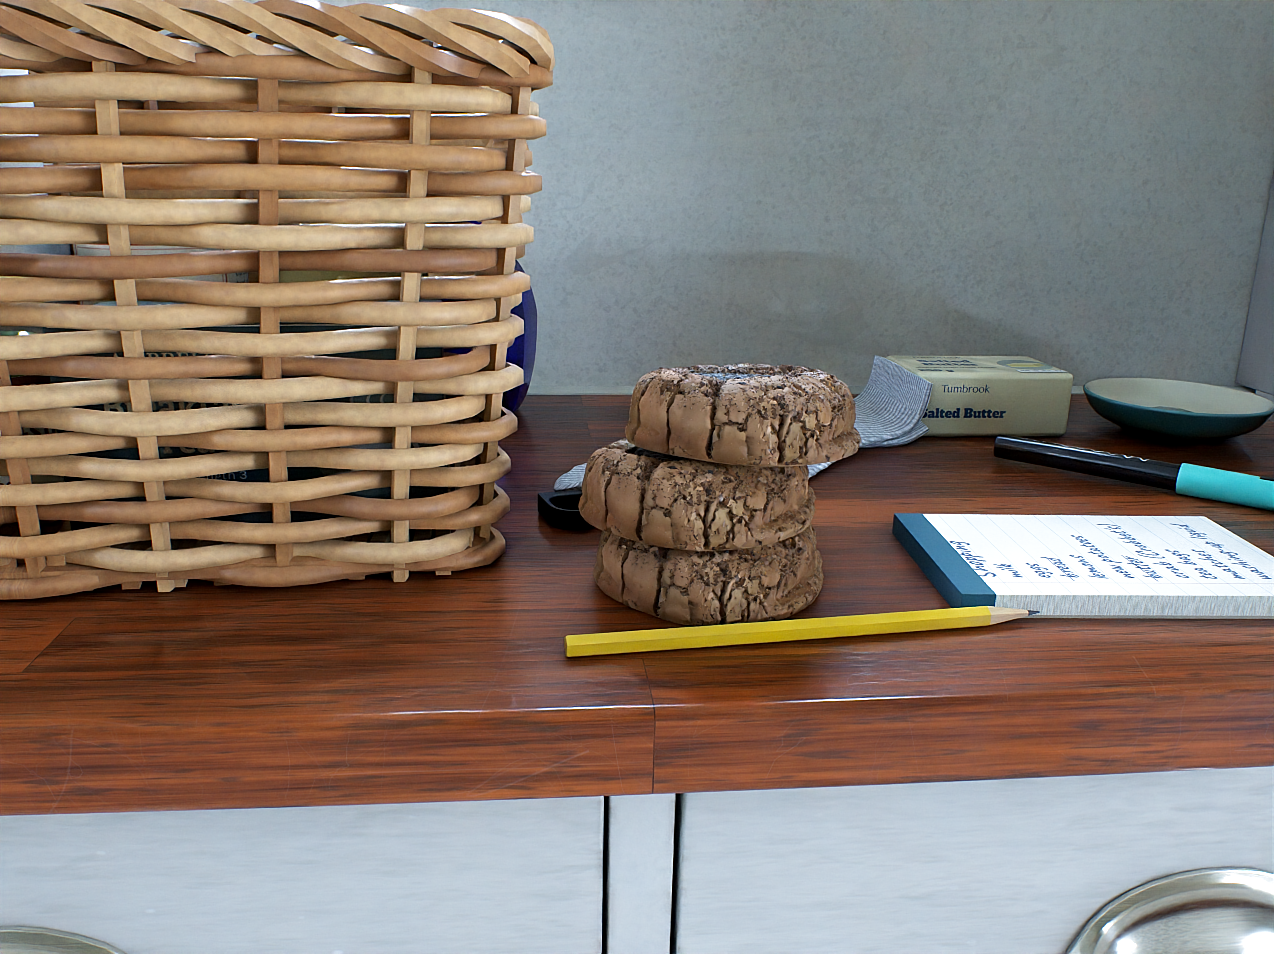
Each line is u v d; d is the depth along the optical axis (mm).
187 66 312
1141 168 744
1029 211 745
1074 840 358
